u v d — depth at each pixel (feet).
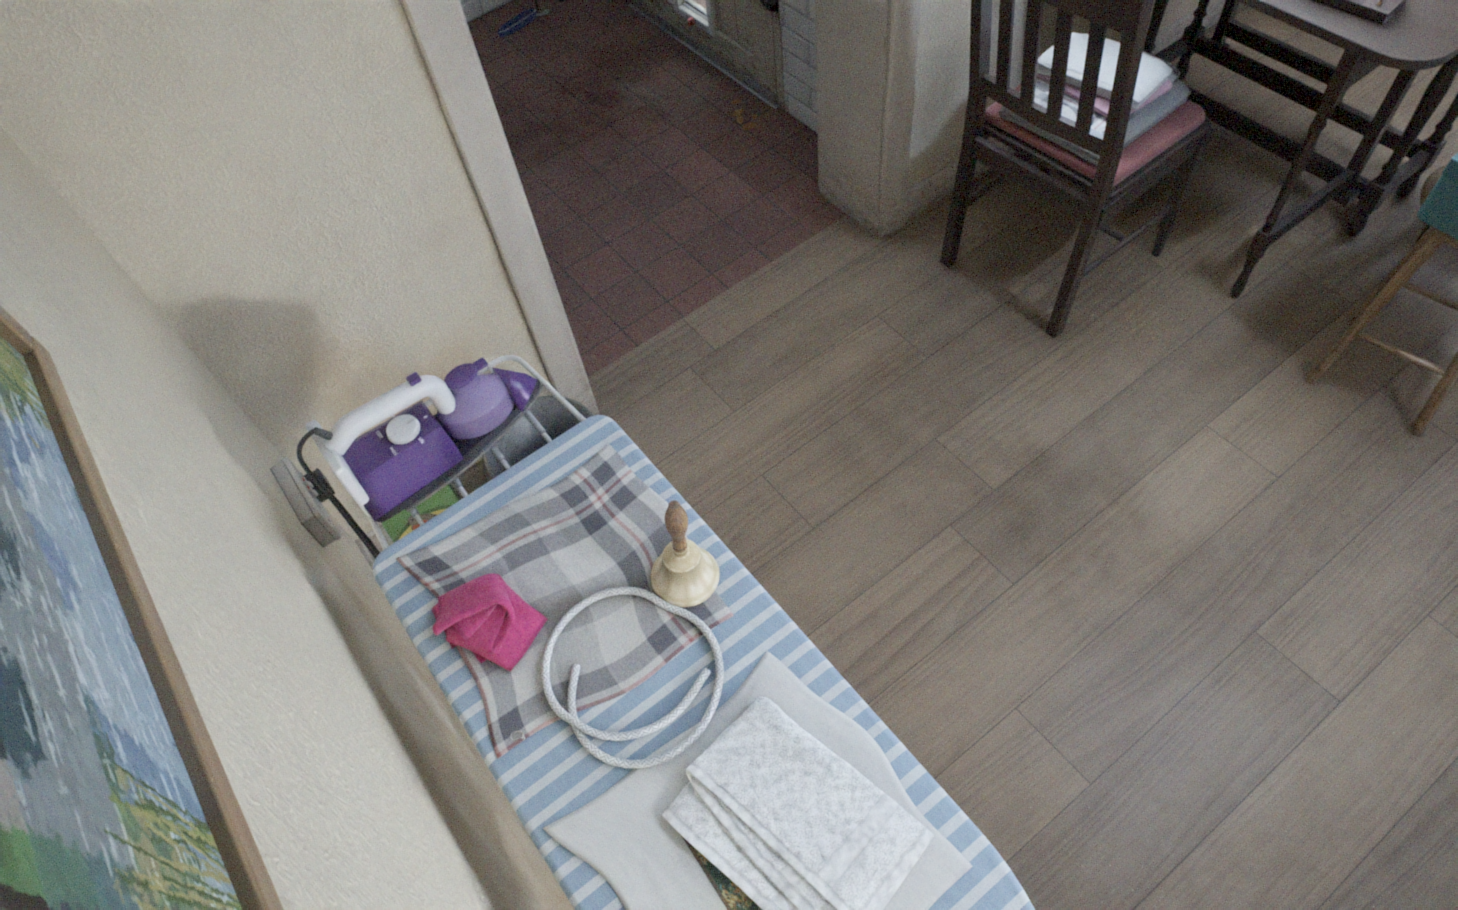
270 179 4.917
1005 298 8.177
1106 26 5.708
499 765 3.418
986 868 3.068
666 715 3.435
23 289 2.688
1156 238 8.138
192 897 1.334
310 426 3.899
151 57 4.221
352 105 4.935
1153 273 8.168
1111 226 8.526
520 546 3.920
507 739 3.464
